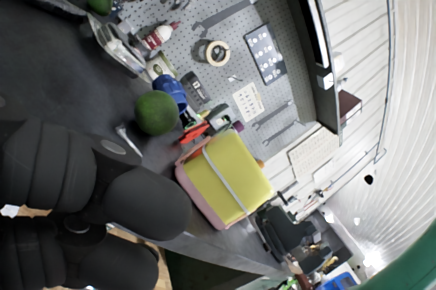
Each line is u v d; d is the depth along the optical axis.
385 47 1.189
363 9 0.932
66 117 0.139
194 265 1.111
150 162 0.252
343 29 0.983
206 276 1.024
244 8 0.731
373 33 1.067
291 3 0.736
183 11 0.672
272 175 1.550
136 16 0.625
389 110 1.720
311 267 0.561
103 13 0.370
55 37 0.171
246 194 0.297
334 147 1.632
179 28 0.707
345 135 1.636
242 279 0.789
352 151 1.880
